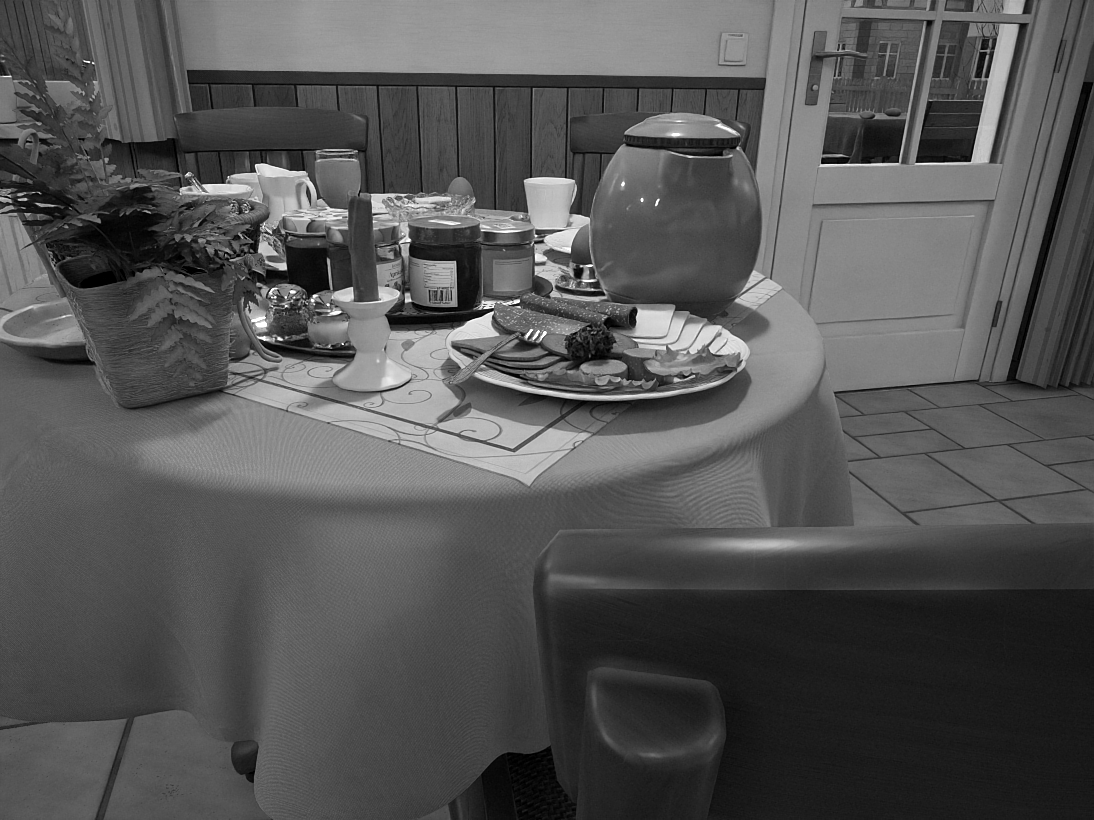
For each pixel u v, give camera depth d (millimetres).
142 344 560
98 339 543
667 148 730
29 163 475
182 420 565
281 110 1720
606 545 156
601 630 153
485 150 2080
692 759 143
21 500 540
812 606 143
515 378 606
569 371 592
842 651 147
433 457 516
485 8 1956
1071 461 2220
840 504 711
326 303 685
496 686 520
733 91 2177
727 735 164
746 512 536
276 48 1882
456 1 1934
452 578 477
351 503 475
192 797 1156
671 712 149
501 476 493
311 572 471
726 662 152
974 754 159
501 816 606
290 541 480
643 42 2076
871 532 150
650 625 151
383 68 1953
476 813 769
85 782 1178
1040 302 2631
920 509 1961
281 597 487
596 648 156
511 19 1979
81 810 1133
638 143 737
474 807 767
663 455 525
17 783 1175
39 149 591
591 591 150
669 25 2075
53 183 500
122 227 511
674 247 723
